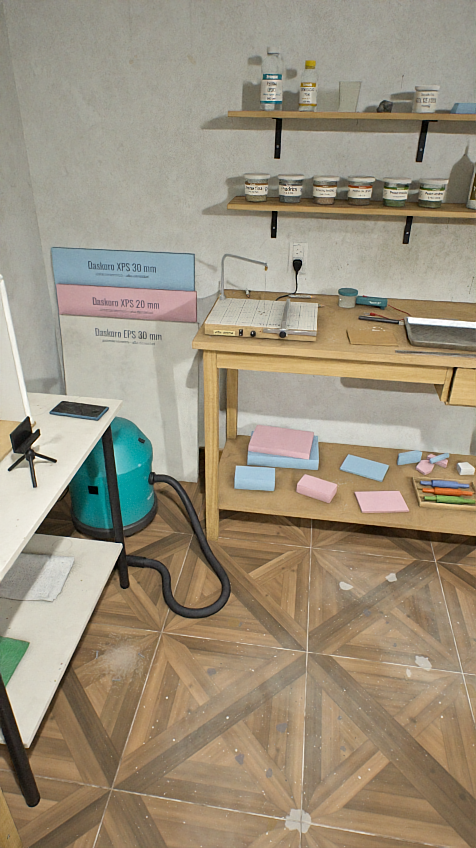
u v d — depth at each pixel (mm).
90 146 2032
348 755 1442
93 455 1949
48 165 2088
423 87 1664
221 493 2131
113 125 1985
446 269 2060
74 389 2396
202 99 1902
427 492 2130
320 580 1979
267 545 2135
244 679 1631
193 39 1819
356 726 1510
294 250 2100
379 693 1597
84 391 2393
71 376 2375
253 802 1341
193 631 1778
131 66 1884
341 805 1337
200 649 1719
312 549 2119
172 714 1533
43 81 1948
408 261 2066
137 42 1847
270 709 1550
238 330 1731
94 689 1596
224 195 2047
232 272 2187
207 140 1963
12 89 1949
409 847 1262
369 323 1877
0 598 1610
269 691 1598
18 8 1849
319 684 1619
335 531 2212
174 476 2488
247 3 1749
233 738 1477
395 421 2407
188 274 2180
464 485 2155
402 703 1571
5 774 1390
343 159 1929
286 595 1916
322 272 2134
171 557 2071
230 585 1930
